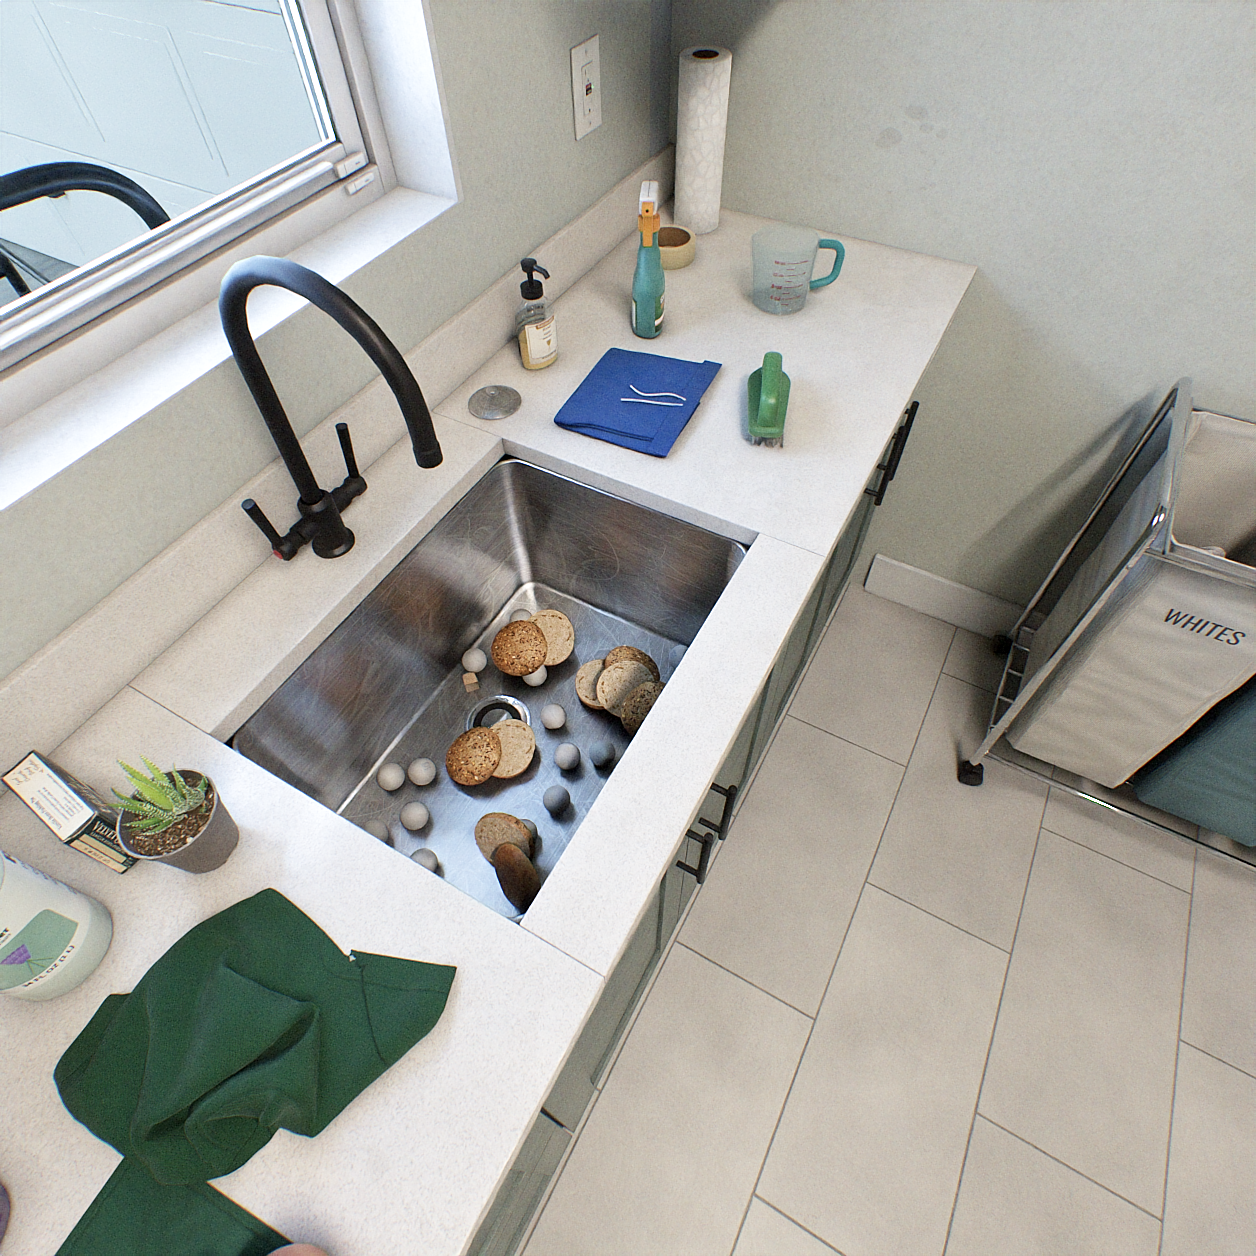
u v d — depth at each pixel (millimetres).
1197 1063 1379
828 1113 1341
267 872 709
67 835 643
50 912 602
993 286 1374
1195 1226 1240
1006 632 1922
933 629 1988
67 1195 564
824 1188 1277
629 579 1172
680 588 1124
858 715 1835
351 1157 573
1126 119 1122
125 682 837
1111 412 1427
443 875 1000
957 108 1213
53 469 706
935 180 1300
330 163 952
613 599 1231
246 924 661
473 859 1013
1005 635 1931
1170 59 1056
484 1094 597
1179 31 1033
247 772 773
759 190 1461
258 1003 610
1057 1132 1319
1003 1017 1429
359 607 945
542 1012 632
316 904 690
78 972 641
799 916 1550
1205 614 1163
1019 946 1505
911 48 1188
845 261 1378
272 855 719
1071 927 1525
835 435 1079
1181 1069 1373
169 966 634
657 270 1161
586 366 1193
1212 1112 1334
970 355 1484
